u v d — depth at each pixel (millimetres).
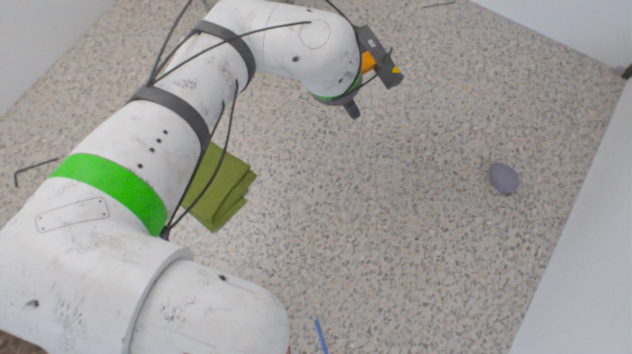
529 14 1233
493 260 1028
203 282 402
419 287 1006
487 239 1046
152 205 475
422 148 1132
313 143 1139
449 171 1109
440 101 1182
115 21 1285
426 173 1107
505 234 1050
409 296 999
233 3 672
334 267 1024
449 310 988
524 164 1115
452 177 1103
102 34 1268
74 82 1209
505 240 1045
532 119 1161
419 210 1072
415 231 1054
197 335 373
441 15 1287
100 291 377
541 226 1056
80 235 407
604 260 762
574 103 1179
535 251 1035
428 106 1177
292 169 1113
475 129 1151
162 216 494
